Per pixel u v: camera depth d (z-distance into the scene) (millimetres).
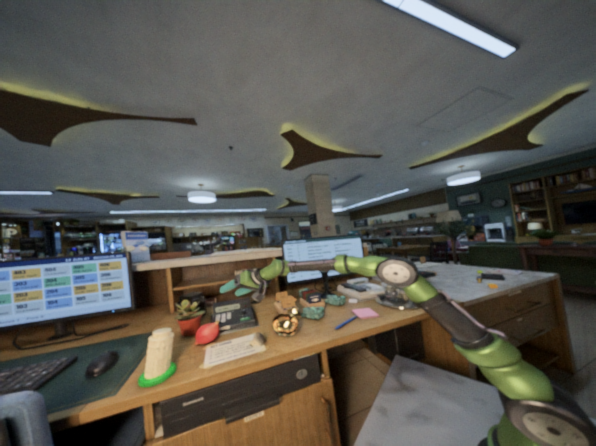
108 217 6697
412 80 1627
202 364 502
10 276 670
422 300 343
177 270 1037
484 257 2833
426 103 1938
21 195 3822
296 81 1548
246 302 844
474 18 1176
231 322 705
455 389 508
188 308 680
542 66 1581
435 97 1859
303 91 1659
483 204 4888
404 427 420
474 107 2056
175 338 657
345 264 428
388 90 1721
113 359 528
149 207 5766
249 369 489
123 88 1493
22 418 293
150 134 2115
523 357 1104
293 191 5121
